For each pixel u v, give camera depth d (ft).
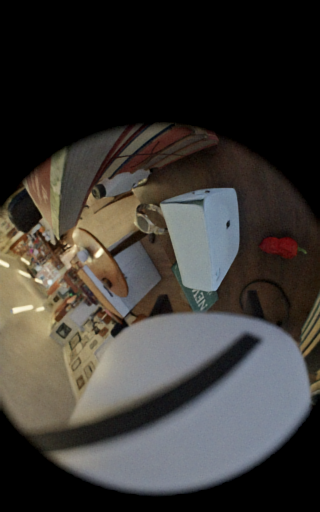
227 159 0.303
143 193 0.755
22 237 17.275
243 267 0.731
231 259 0.579
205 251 0.381
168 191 0.647
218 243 0.402
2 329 6.609
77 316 20.554
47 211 0.302
